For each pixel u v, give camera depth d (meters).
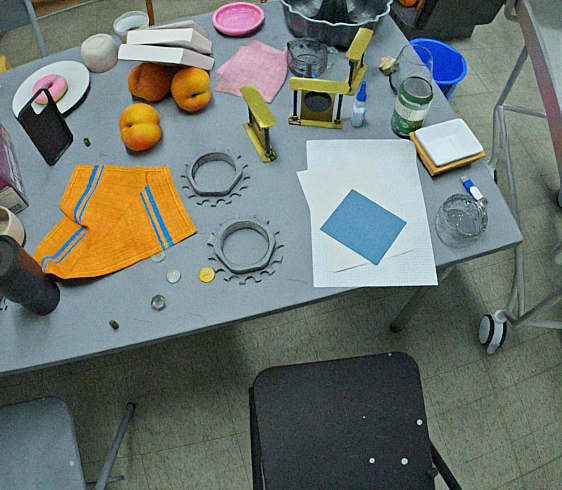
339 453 0.907
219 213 0.824
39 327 0.733
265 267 0.771
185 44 0.841
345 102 0.936
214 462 1.309
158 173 0.862
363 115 0.876
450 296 1.530
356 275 0.771
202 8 2.215
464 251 0.788
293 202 0.832
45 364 0.709
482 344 1.417
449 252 0.788
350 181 0.850
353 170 0.860
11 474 0.870
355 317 1.504
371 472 0.888
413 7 2.007
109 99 0.953
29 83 0.974
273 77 0.963
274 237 0.778
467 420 1.348
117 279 0.771
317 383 0.973
